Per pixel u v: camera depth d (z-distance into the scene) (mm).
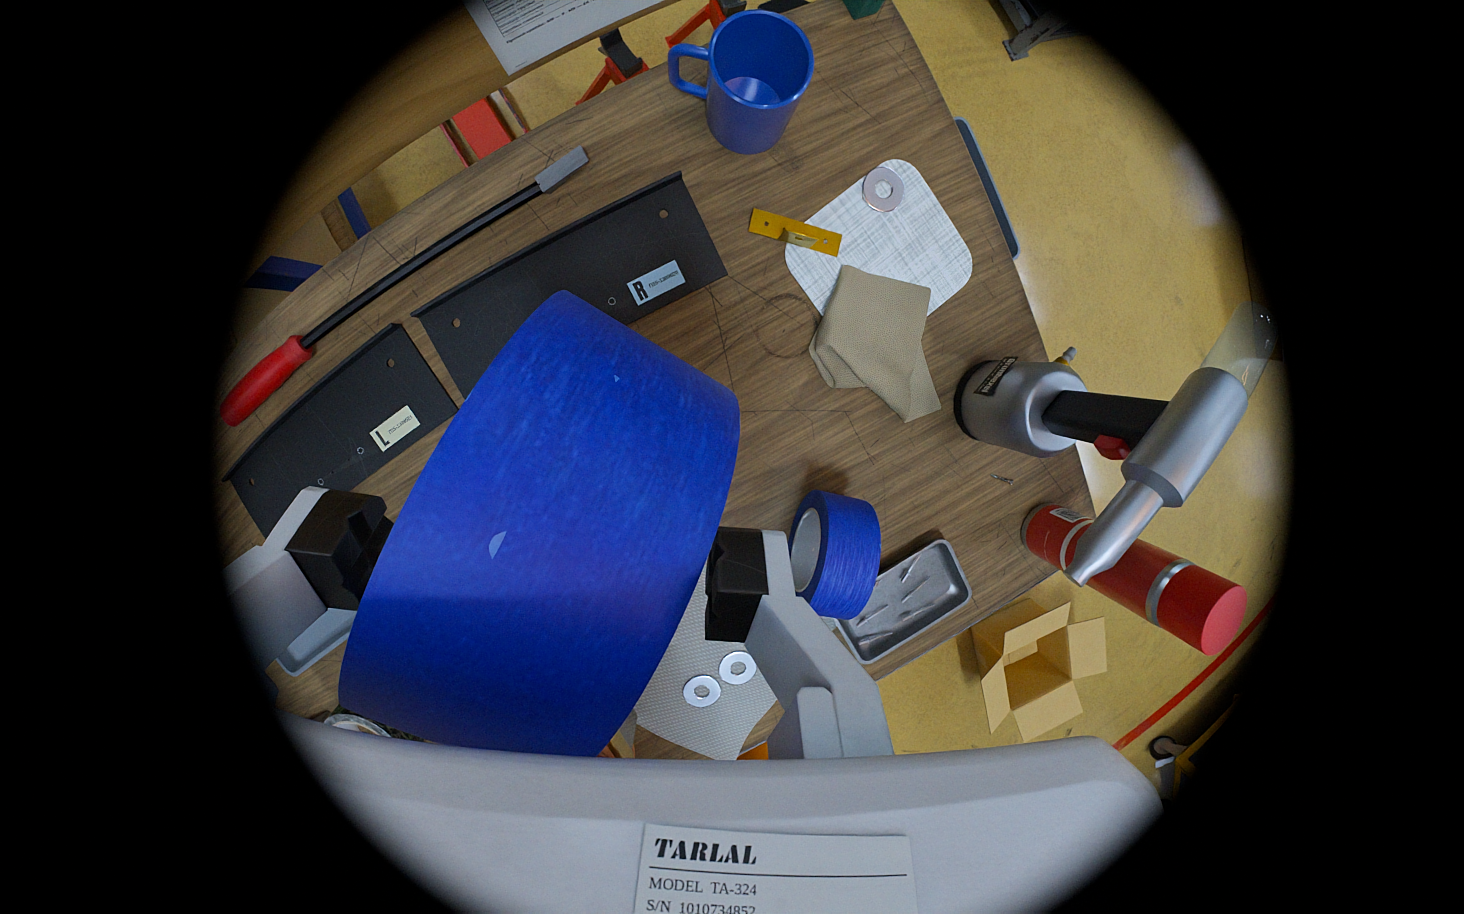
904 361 480
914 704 1667
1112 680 1805
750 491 495
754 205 437
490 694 77
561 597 77
